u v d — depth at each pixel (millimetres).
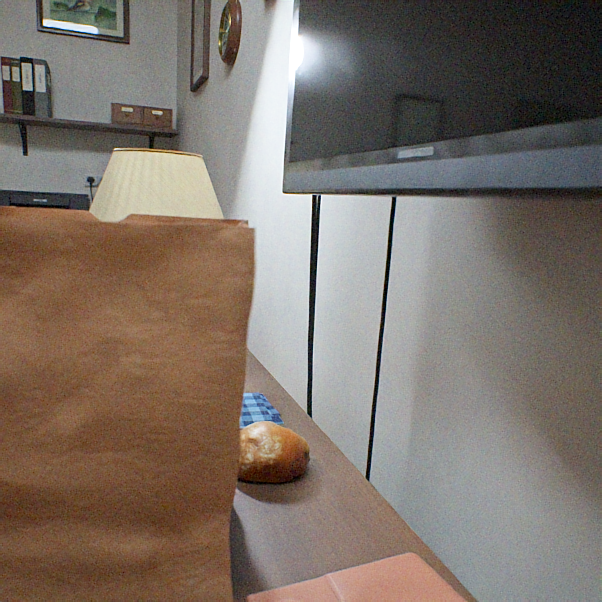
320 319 1049
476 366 608
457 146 416
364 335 871
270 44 1331
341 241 950
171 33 2940
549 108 329
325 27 656
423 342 709
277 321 1312
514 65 356
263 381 988
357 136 578
